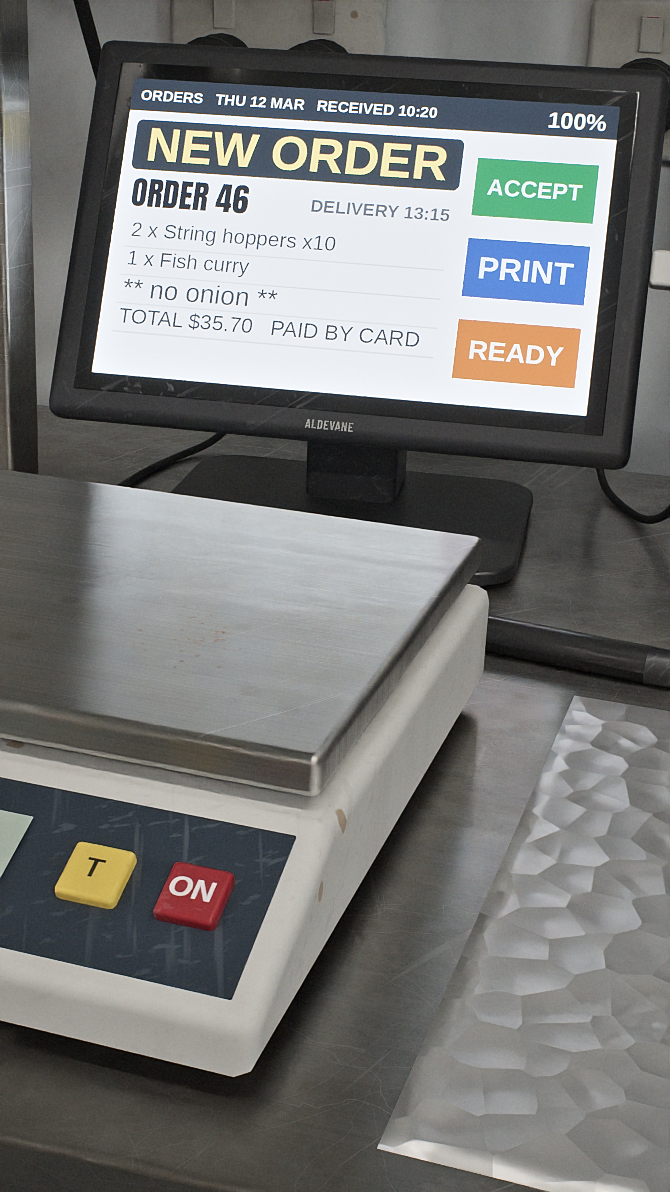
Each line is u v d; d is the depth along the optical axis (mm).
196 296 705
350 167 703
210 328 702
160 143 717
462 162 696
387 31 831
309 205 703
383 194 699
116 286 711
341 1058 389
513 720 570
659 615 671
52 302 929
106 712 419
